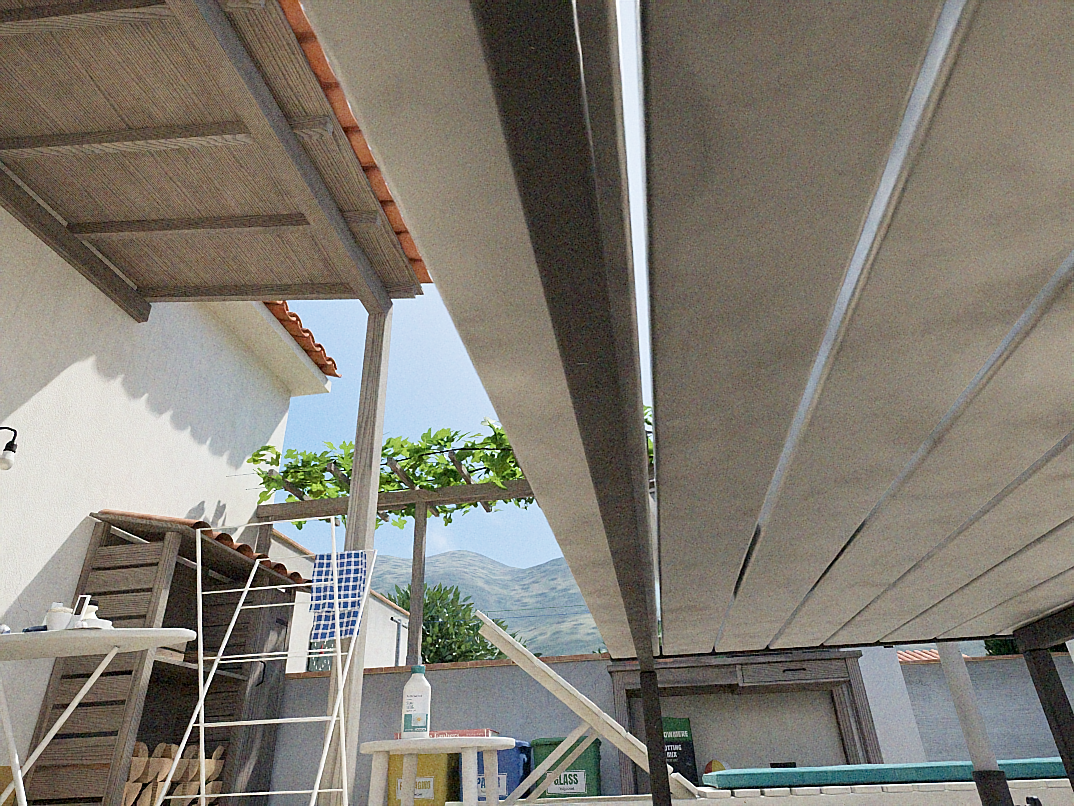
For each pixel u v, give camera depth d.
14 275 3.236
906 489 0.403
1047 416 0.323
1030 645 0.811
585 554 0.497
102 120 2.938
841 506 0.425
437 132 0.170
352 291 3.753
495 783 1.810
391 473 4.891
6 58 2.707
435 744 1.605
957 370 0.283
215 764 3.650
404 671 4.270
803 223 0.203
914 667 6.713
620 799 2.302
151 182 3.247
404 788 1.837
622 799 2.301
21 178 3.322
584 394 0.237
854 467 0.370
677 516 0.431
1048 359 0.278
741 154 0.180
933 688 6.602
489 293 0.227
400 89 0.160
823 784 1.800
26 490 3.170
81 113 2.916
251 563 3.923
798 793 1.735
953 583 0.616
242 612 4.124
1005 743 6.302
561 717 4.008
